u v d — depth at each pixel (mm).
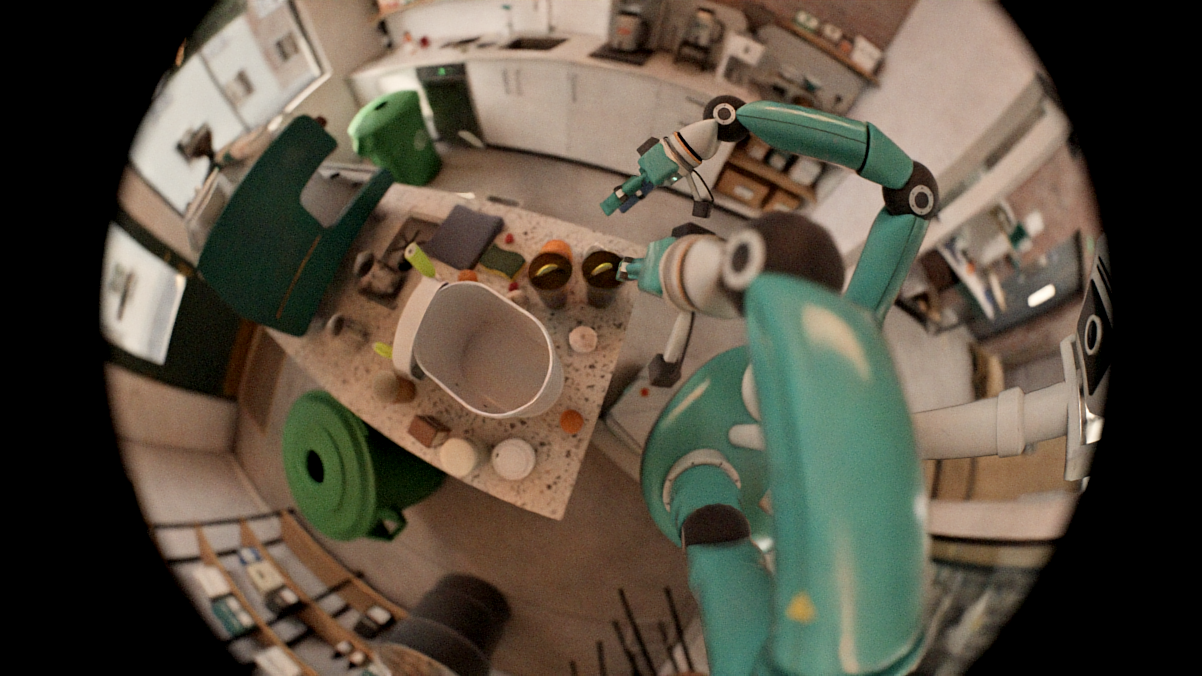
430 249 667
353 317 602
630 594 1100
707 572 214
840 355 78
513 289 649
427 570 1016
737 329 1670
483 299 504
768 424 98
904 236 229
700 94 1146
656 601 1087
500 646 869
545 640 930
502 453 506
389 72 1235
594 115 1497
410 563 1011
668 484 484
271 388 1178
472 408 367
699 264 166
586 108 1460
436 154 1815
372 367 568
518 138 1818
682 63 1234
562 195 1893
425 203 739
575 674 752
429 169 1788
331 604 565
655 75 1130
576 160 1988
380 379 496
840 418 70
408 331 369
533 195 1876
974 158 317
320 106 1146
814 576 51
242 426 982
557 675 807
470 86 1412
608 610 1052
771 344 103
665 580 1141
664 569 1168
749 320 119
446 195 753
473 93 1459
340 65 1062
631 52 1145
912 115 583
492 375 594
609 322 662
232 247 213
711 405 563
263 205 264
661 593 1108
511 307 474
